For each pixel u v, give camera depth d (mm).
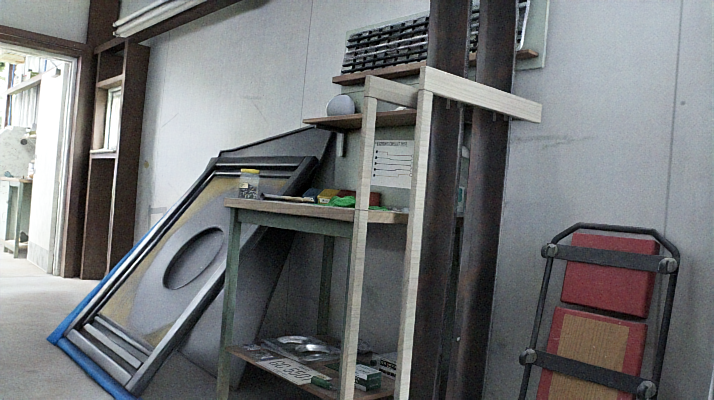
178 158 4376
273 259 2888
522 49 2117
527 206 2119
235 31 3862
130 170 4912
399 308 2581
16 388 2458
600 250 1829
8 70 9062
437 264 1918
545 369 1851
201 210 3255
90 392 2492
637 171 1830
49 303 4194
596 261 1828
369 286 2732
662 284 1754
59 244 5375
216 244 2901
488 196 2112
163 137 4604
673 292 1648
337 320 2890
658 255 1743
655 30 1817
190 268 2879
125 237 4912
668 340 1732
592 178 1939
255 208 2287
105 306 3086
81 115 5330
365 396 1978
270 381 2854
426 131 1655
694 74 1723
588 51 1979
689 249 1703
